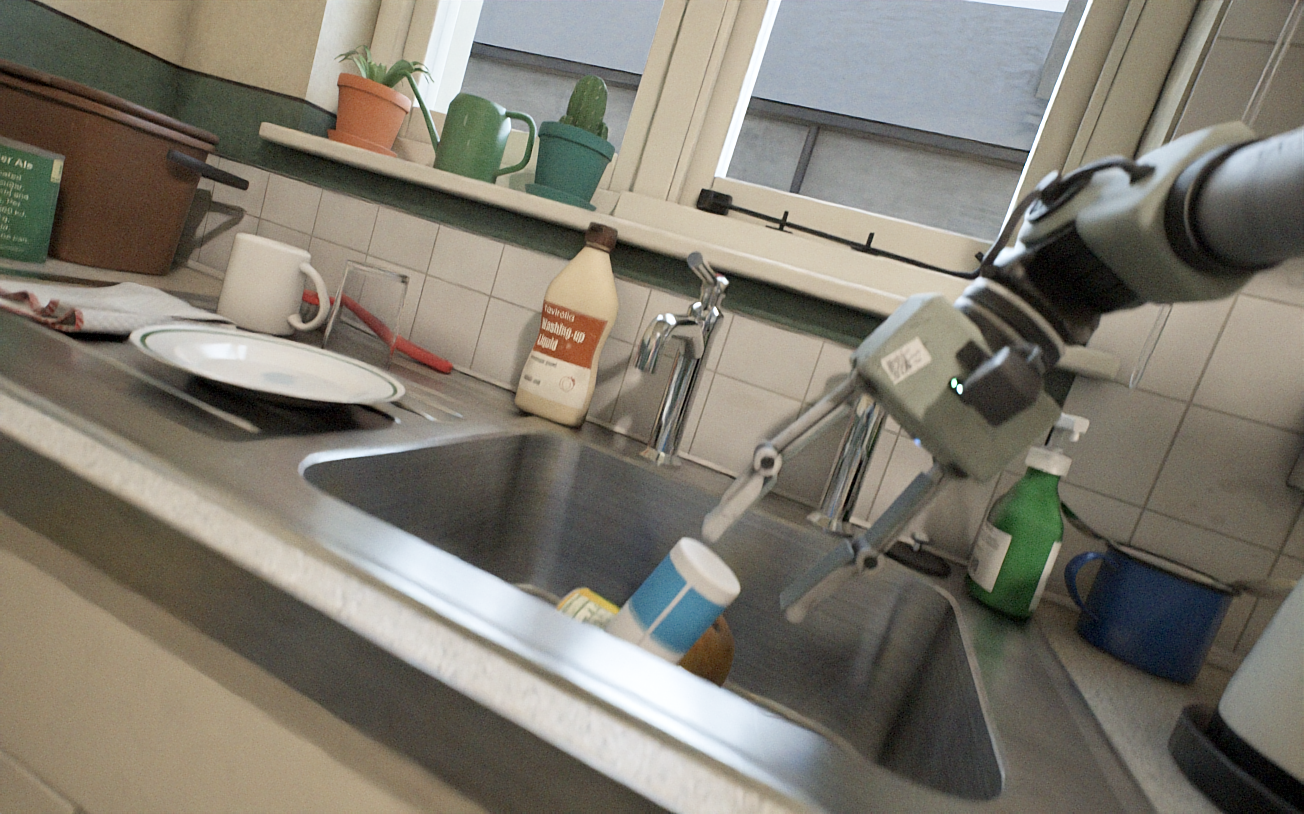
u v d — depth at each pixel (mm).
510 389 828
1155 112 675
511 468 647
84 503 309
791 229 822
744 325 732
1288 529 578
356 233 907
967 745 359
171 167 824
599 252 718
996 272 379
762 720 277
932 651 531
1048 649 482
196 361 525
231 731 316
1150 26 680
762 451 409
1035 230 372
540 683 259
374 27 1005
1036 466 548
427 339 872
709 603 373
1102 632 533
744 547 632
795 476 717
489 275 839
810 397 710
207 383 508
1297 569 577
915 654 558
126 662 339
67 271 725
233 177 882
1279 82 574
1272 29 575
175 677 328
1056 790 296
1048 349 363
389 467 482
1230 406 589
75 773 353
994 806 269
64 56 898
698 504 648
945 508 668
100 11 916
